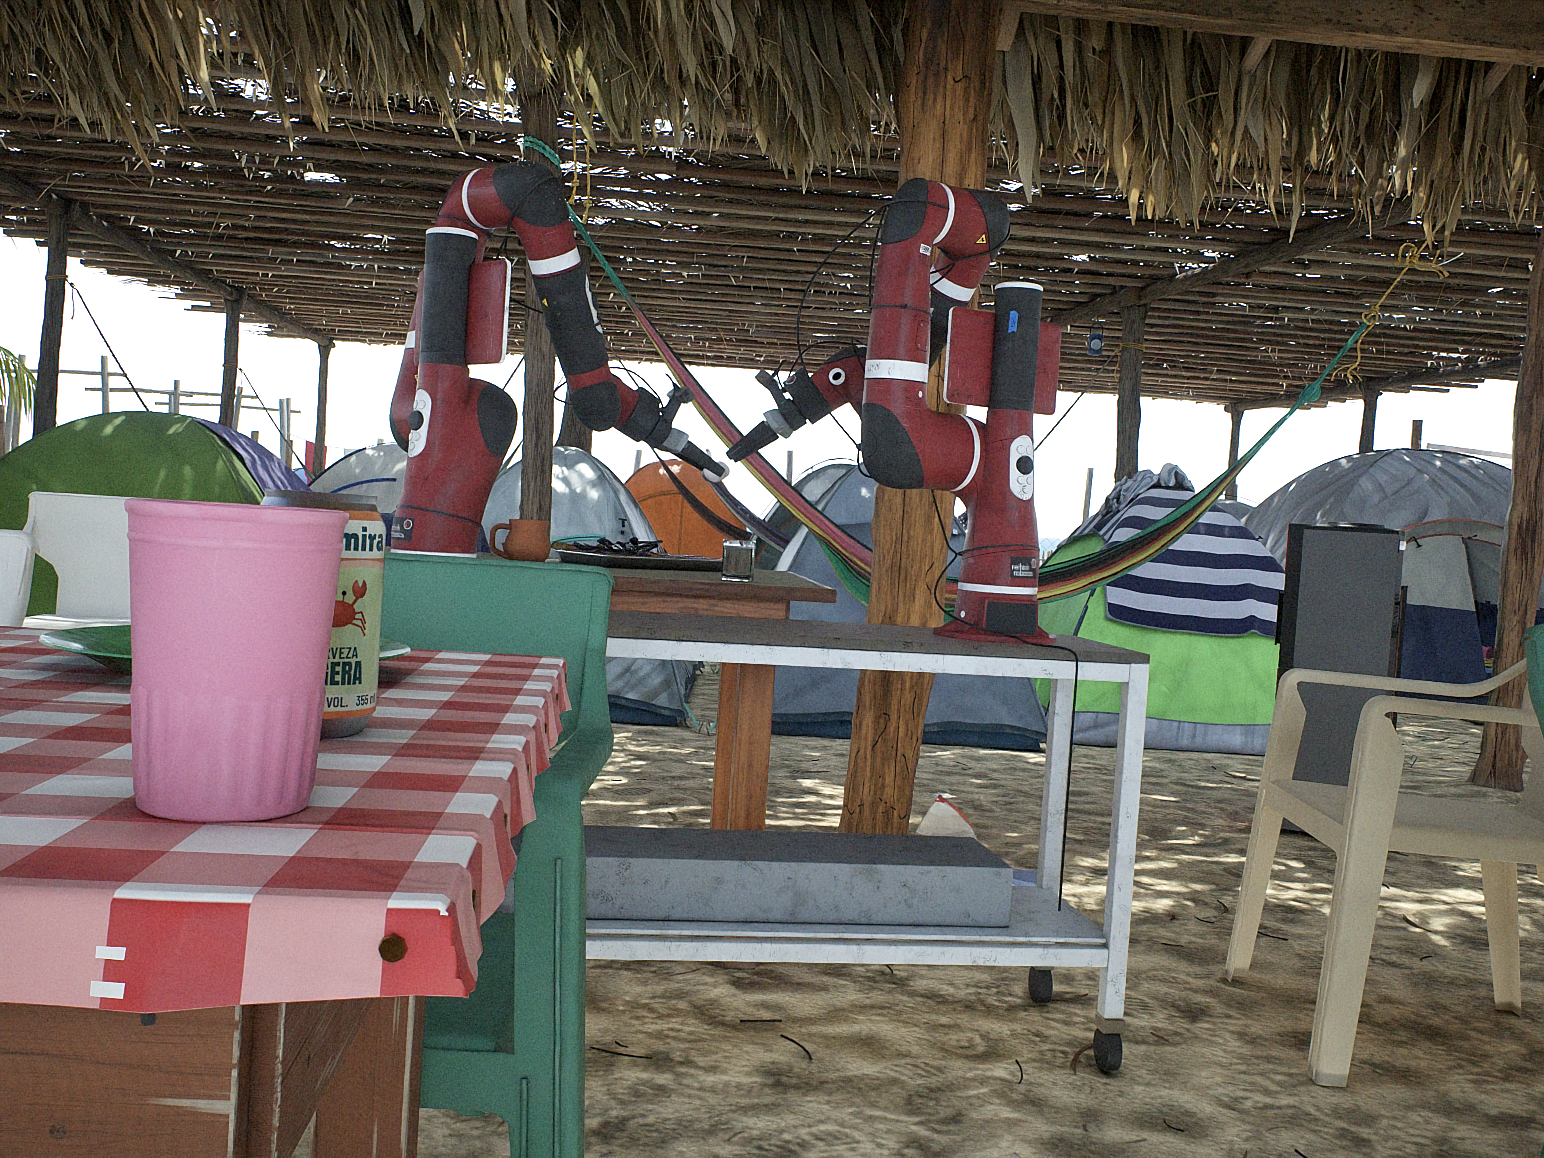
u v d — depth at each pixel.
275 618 0.528
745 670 2.793
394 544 2.325
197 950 0.432
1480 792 5.516
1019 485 2.468
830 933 2.332
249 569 0.520
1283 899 3.701
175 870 0.462
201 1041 0.501
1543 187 6.491
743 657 2.273
